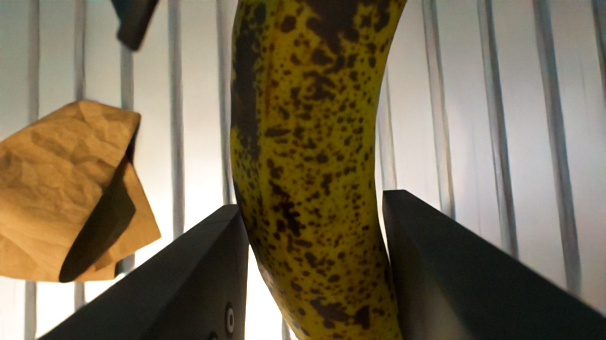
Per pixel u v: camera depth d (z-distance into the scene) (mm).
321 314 119
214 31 377
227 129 379
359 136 107
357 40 99
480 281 66
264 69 101
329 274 114
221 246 104
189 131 370
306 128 102
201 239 102
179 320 73
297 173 105
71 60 388
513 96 345
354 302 118
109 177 351
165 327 67
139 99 377
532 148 340
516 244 334
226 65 385
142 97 377
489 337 52
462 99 349
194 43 377
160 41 381
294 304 120
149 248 362
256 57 102
